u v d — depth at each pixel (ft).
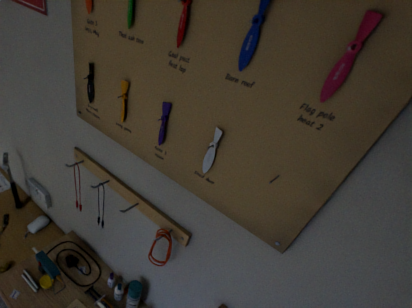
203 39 1.485
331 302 1.694
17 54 3.113
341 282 1.590
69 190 3.793
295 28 1.180
